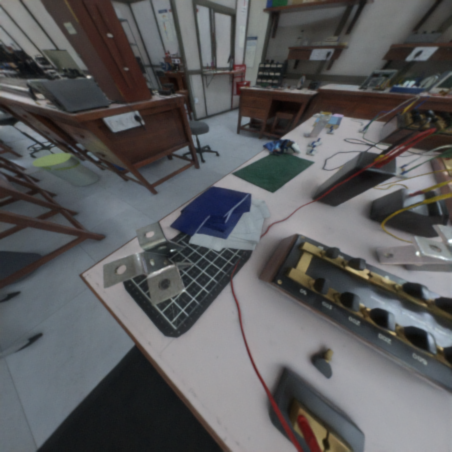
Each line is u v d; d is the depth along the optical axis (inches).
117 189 58.37
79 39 23.45
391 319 4.79
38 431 20.47
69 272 35.68
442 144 20.99
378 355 6.83
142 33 145.24
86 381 23.66
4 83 37.84
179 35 76.73
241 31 102.71
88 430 20.49
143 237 7.23
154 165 71.61
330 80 68.78
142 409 21.73
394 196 11.90
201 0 74.43
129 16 135.40
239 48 110.42
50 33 77.79
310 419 5.10
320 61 65.95
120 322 7.66
